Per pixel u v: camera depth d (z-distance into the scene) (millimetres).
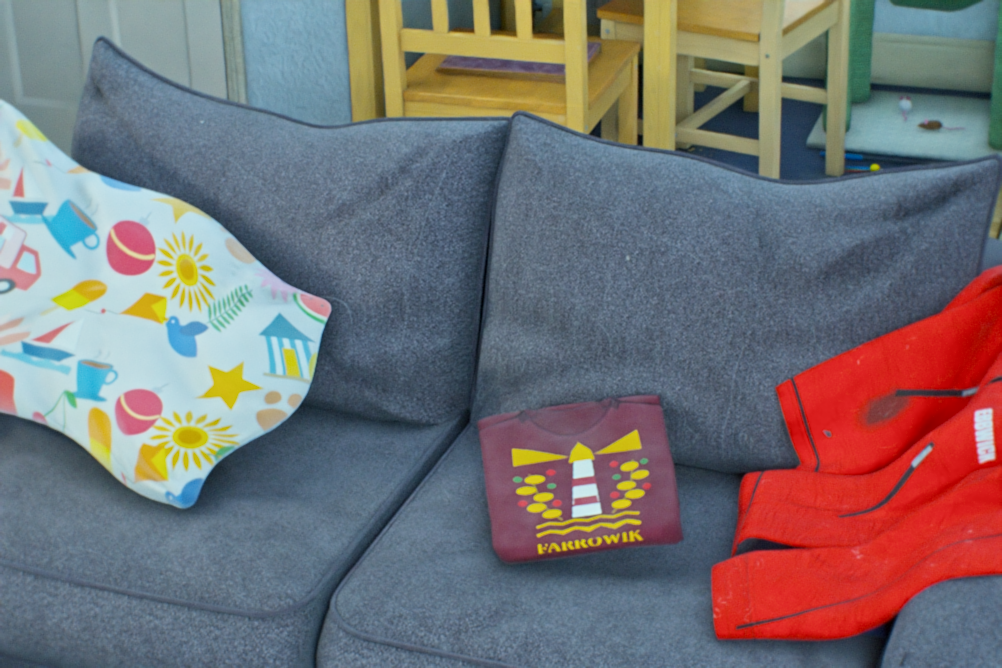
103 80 3158
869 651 2435
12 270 2871
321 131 3081
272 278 2921
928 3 4951
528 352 2872
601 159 2908
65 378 2821
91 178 2940
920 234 2729
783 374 2735
